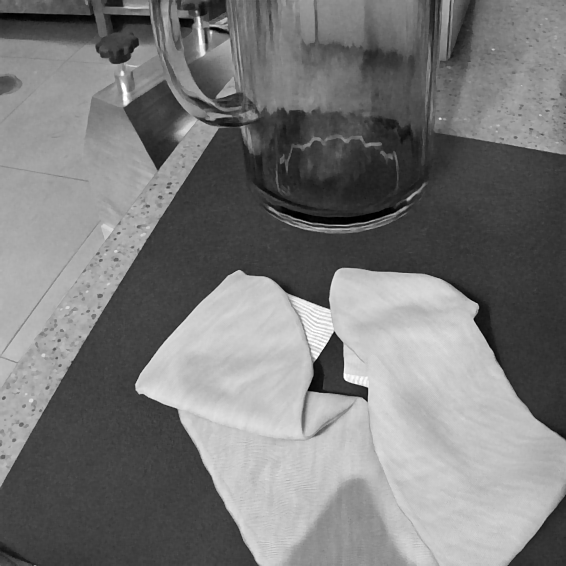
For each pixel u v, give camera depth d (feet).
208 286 1.266
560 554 0.883
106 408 1.099
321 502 0.961
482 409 1.046
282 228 1.357
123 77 4.399
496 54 1.792
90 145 4.916
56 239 5.862
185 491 0.994
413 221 1.349
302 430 0.992
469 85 1.687
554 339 1.135
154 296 1.257
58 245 5.808
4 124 7.201
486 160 1.467
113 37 4.295
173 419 1.079
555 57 1.777
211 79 4.814
